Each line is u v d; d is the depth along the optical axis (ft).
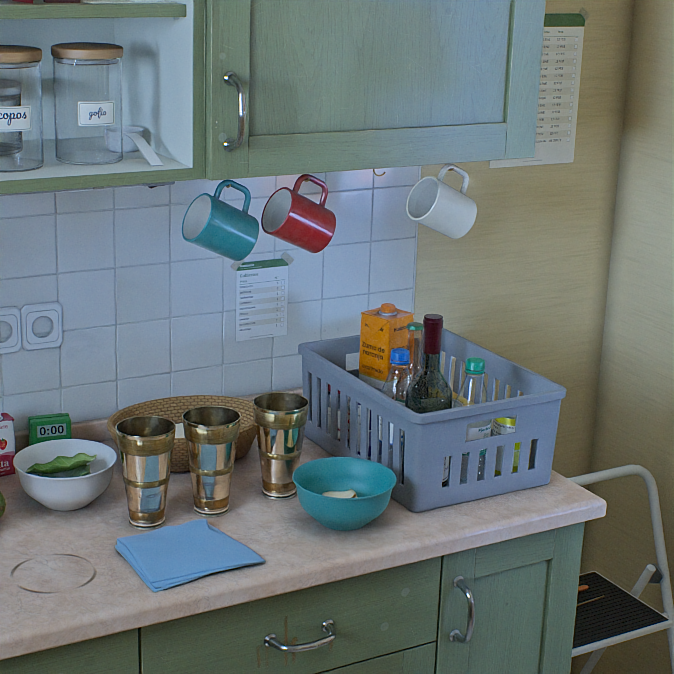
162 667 6.180
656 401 9.164
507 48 7.107
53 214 7.296
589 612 8.960
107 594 6.035
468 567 6.955
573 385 9.561
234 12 6.257
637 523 9.489
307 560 6.419
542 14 7.126
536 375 7.411
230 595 6.169
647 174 8.970
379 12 6.667
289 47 6.476
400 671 6.923
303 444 7.820
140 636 6.088
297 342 8.297
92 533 6.618
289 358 8.301
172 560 6.299
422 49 6.849
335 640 6.648
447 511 7.000
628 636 8.716
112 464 6.833
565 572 7.323
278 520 6.831
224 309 7.980
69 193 7.304
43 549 6.435
